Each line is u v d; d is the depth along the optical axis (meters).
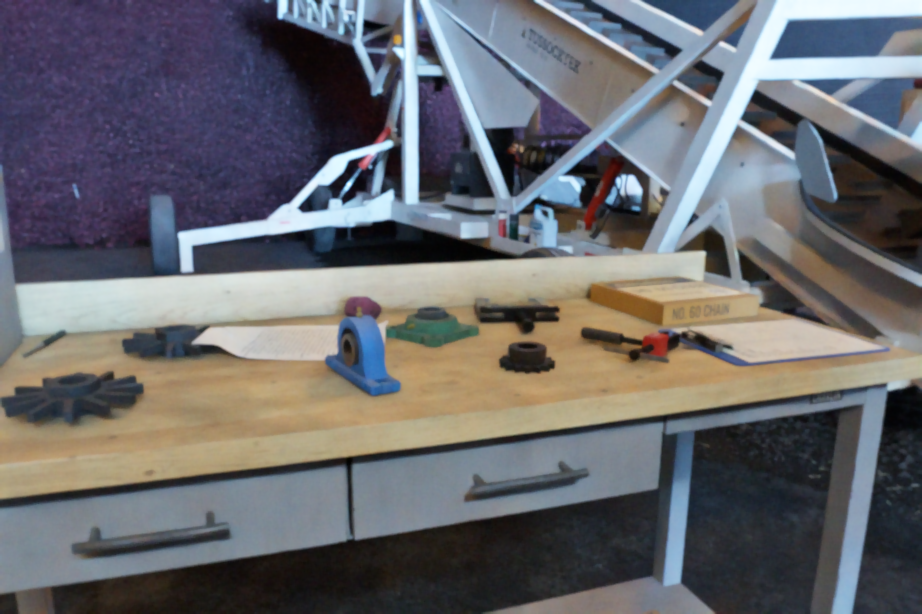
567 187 9.983
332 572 2.148
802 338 1.263
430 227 5.987
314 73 13.284
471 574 2.146
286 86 12.719
